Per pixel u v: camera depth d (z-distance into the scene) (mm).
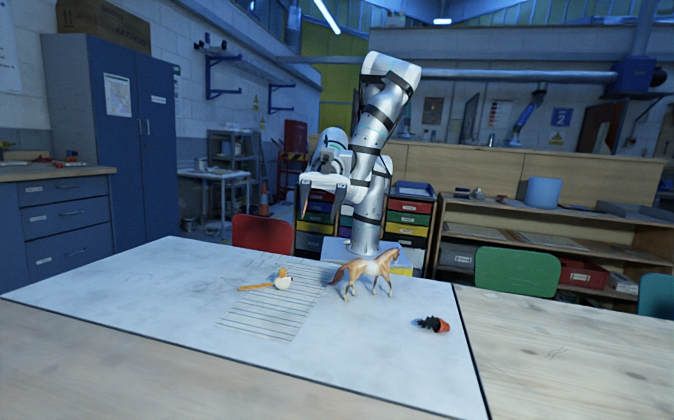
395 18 4821
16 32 2088
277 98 6033
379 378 621
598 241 2280
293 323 781
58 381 556
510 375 658
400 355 695
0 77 2034
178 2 3325
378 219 1307
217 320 774
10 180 1631
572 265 2323
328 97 13420
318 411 534
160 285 926
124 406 516
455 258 2246
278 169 6292
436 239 2292
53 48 2202
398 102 964
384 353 697
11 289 1719
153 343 673
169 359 629
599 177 2227
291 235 1558
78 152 2327
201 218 4014
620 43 4150
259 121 5457
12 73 2091
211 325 752
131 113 2504
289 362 647
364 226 1297
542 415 562
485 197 2403
